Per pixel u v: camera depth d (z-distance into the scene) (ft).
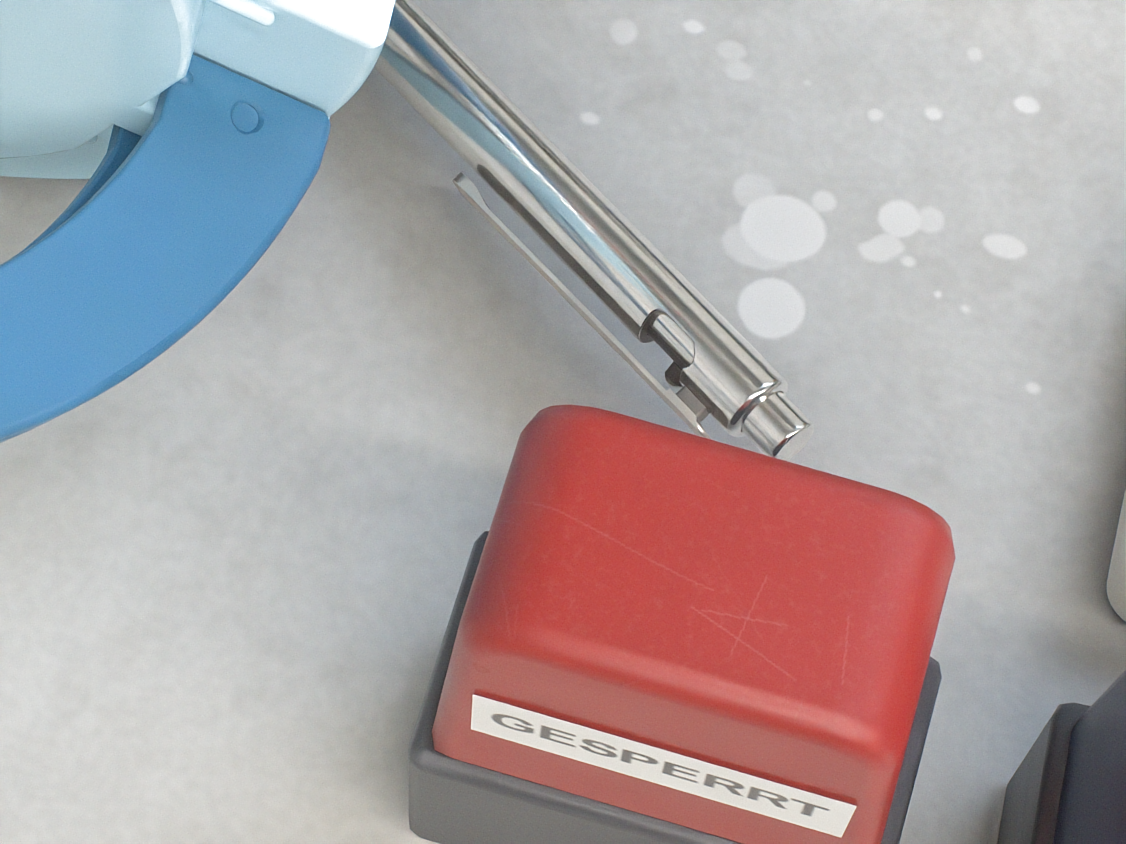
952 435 1.265
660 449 0.983
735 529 0.974
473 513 1.245
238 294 1.274
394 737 1.210
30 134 1.170
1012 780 1.193
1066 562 1.248
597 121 1.309
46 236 1.095
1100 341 1.283
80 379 1.090
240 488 1.244
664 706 0.969
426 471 1.250
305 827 1.196
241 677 1.216
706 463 0.982
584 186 1.240
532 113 1.309
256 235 1.129
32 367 1.082
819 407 1.267
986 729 1.222
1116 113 1.321
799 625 0.964
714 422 1.263
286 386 1.261
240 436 1.252
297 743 1.208
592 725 1.008
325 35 1.095
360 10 1.095
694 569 0.969
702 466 0.982
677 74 1.319
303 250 1.282
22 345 1.081
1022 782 1.163
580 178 1.242
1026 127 1.317
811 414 1.266
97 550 1.232
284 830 1.195
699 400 1.211
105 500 1.240
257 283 1.276
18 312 1.081
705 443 0.987
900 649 0.969
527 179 1.241
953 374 1.275
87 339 1.093
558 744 1.034
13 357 1.079
